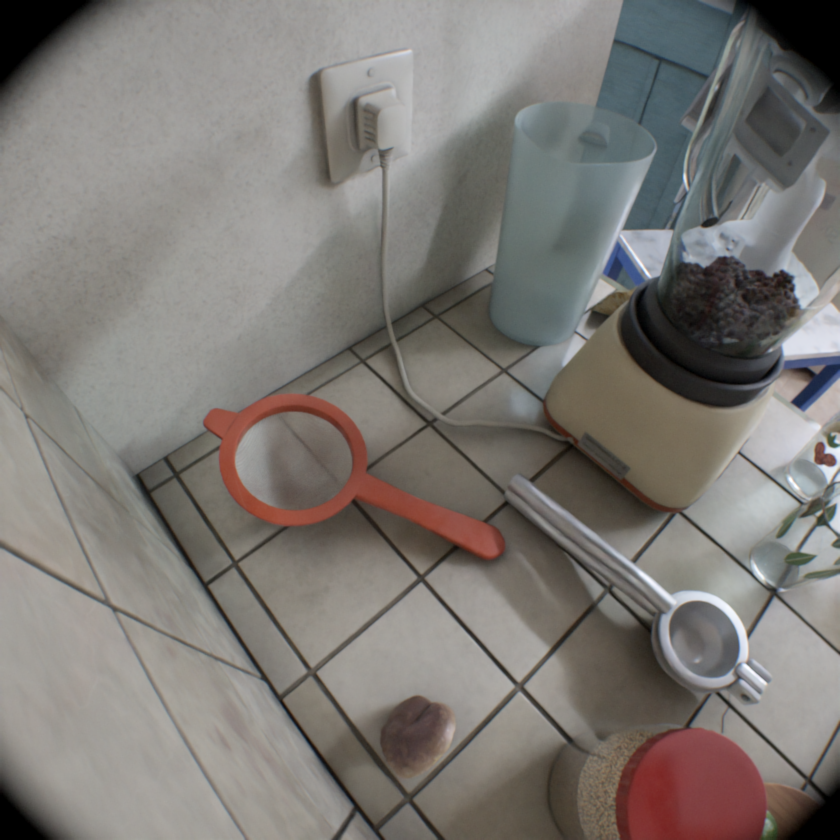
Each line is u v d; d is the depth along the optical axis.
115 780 0.085
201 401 0.432
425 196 0.454
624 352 0.362
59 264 0.271
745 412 0.336
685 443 0.353
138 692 0.127
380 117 0.325
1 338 0.232
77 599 0.130
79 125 0.229
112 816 0.075
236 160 0.308
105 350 0.332
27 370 0.252
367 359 0.519
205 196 0.310
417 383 0.500
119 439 0.393
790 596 0.382
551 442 0.464
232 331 0.405
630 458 0.396
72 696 0.093
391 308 0.536
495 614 0.372
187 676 0.180
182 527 0.402
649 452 0.378
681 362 0.330
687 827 0.191
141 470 0.434
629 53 1.226
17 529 0.121
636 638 0.363
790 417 0.493
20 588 0.102
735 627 0.333
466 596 0.379
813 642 0.359
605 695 0.340
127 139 0.252
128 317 0.329
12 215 0.234
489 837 0.288
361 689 0.339
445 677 0.345
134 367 0.359
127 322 0.331
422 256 0.512
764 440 0.474
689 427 0.345
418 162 0.419
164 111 0.256
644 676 0.347
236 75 0.269
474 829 0.291
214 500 0.418
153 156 0.269
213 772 0.135
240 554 0.391
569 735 0.325
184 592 0.288
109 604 0.157
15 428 0.172
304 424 0.426
